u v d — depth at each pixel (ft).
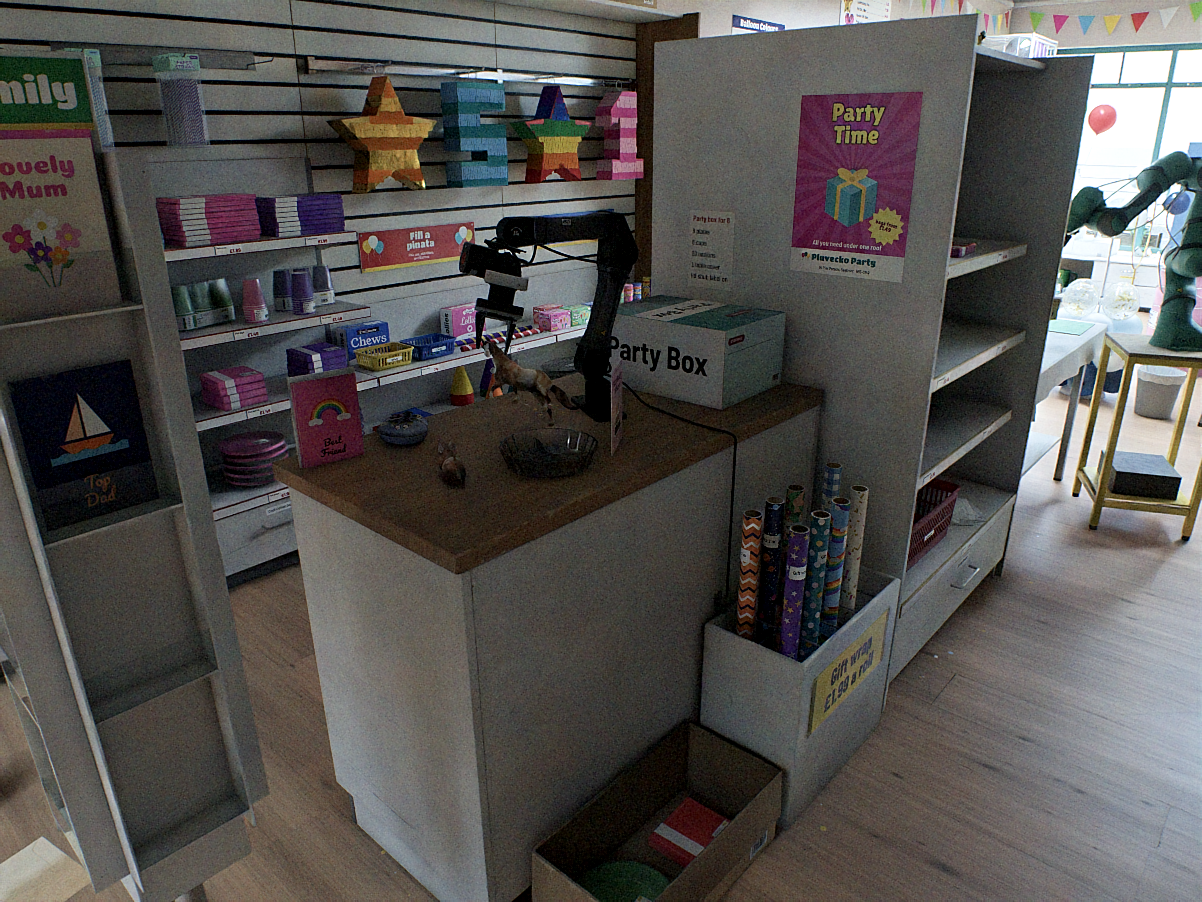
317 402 5.205
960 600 8.658
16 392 2.768
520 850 5.206
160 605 3.362
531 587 4.678
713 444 5.774
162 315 3.103
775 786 5.837
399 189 11.379
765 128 6.688
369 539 4.812
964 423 8.683
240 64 9.342
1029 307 8.760
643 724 5.982
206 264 9.618
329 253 10.775
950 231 5.930
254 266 10.060
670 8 14.642
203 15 8.921
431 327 12.305
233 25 9.184
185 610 3.449
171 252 8.368
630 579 5.408
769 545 6.116
